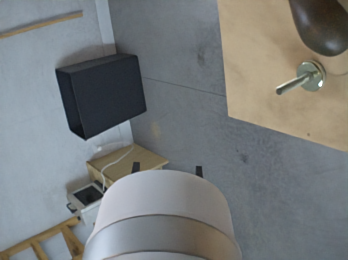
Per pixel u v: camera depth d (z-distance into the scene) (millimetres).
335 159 1313
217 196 185
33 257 2345
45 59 2107
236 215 1978
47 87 2162
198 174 215
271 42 471
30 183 2227
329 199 1399
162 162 2351
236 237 2055
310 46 352
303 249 1623
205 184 188
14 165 2126
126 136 2636
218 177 1988
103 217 168
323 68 414
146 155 2474
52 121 2239
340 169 1307
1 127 2016
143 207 162
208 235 136
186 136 2098
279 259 1799
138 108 2304
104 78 2083
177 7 1745
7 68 1957
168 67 1994
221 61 1642
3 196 2112
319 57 418
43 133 2216
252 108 546
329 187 1380
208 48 1680
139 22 2062
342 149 436
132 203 167
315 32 335
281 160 1557
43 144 2232
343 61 391
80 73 1969
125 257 120
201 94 1848
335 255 1457
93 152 2497
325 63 414
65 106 2240
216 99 1768
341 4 363
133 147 2619
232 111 585
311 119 462
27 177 2204
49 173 2306
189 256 121
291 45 446
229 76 561
